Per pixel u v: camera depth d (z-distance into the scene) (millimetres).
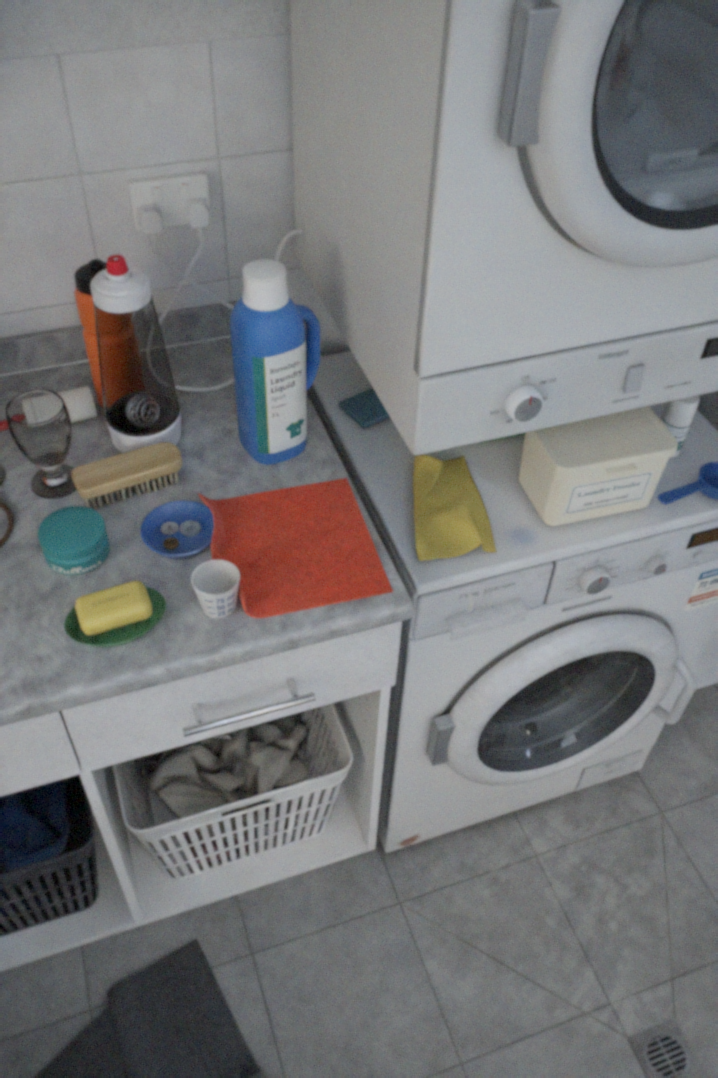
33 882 1484
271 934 1773
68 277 1415
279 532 1256
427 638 1367
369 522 1279
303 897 1824
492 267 1001
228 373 1501
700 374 1237
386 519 1355
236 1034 1648
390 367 1167
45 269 1394
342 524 1271
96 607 1102
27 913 1582
